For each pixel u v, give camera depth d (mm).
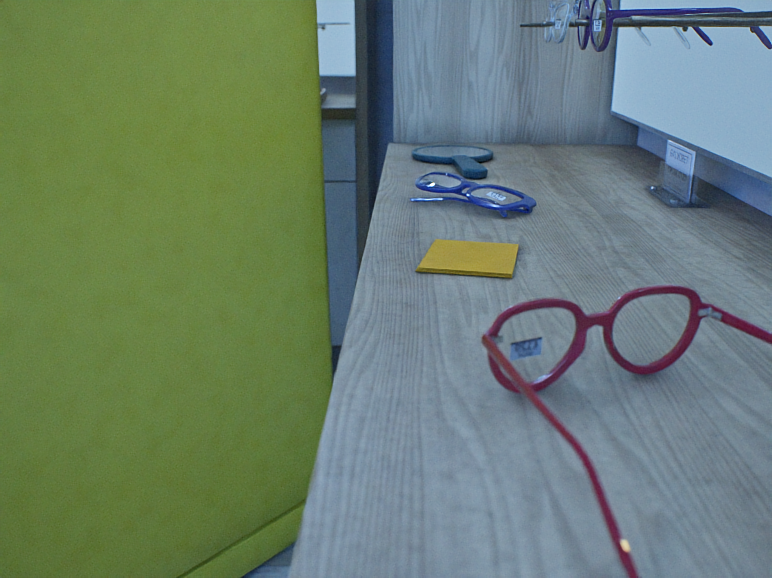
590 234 685
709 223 724
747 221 732
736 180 842
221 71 1071
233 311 1177
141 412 1082
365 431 350
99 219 973
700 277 566
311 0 1170
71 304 967
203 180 1085
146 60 978
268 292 1225
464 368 415
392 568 261
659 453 331
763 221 732
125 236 1007
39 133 891
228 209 1130
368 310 501
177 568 1192
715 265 595
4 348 910
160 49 990
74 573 1047
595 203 807
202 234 1103
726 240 666
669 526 281
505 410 369
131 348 1049
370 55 1913
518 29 1170
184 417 1144
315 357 1342
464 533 279
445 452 333
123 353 1040
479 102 1210
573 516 288
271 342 1252
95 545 1066
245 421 1243
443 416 364
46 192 912
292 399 1318
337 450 335
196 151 1066
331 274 1984
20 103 867
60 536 1019
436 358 428
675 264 597
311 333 1321
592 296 526
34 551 993
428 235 682
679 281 557
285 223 1223
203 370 1154
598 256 619
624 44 1122
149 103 994
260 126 1144
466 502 297
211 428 1190
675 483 308
